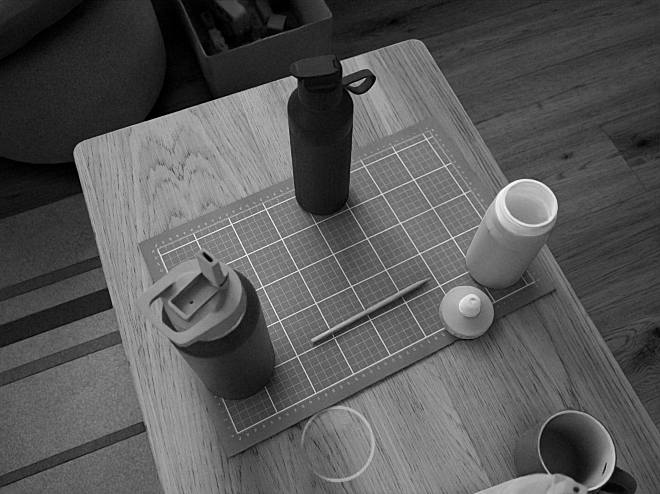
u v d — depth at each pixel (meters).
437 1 1.575
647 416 0.720
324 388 0.731
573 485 0.423
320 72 0.615
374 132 0.891
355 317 0.761
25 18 0.994
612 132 1.403
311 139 0.671
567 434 0.685
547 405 0.725
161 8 1.563
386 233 0.818
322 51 1.361
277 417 0.716
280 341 0.755
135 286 0.788
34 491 1.068
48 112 1.134
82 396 1.139
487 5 1.570
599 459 0.633
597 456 0.638
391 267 0.797
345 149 0.709
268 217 0.828
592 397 0.729
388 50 0.957
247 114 0.904
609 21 1.549
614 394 0.731
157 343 0.757
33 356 1.171
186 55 1.496
